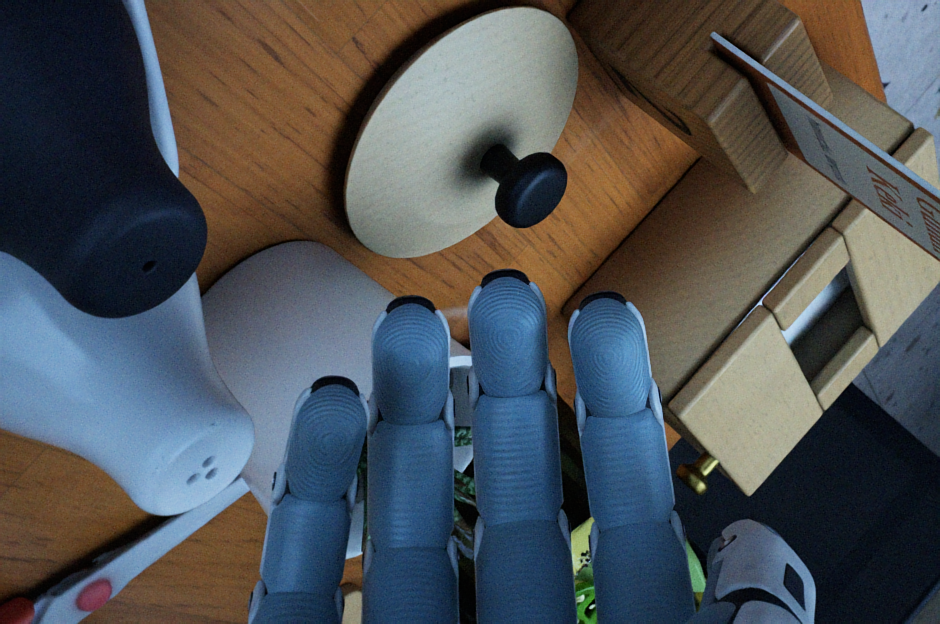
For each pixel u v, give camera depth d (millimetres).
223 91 339
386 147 380
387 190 390
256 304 370
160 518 428
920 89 2811
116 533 416
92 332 264
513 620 236
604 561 245
